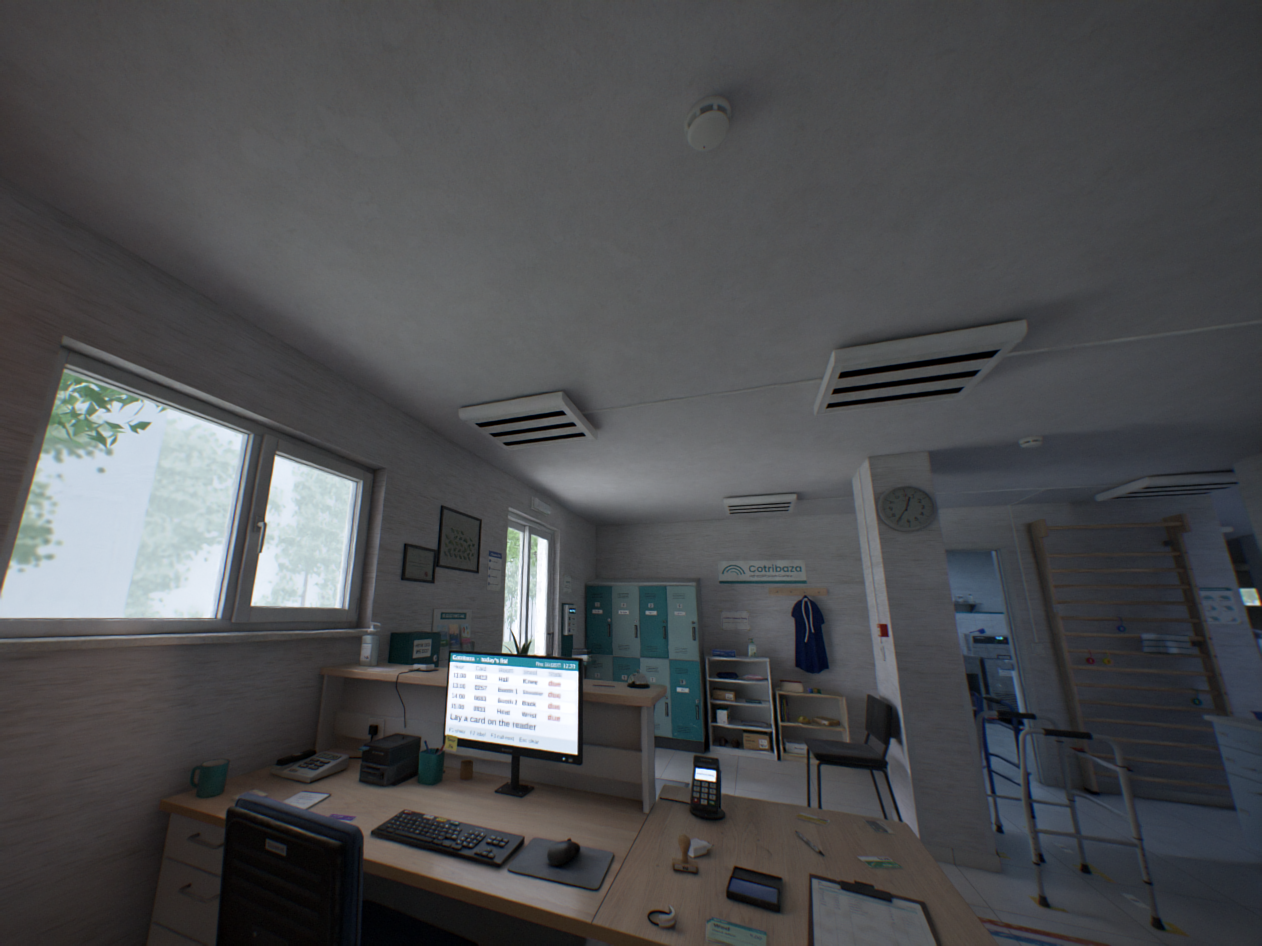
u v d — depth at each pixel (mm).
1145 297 1667
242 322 1910
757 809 1560
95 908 1377
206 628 1787
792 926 971
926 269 1560
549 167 1236
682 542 5749
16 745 1253
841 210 1343
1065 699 4175
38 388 1339
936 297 1694
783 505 4557
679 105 1078
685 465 3655
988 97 1046
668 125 1122
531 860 1196
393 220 1417
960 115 1084
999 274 1575
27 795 1266
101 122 1148
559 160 1216
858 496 3706
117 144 1202
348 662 2293
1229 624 3899
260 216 1414
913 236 1428
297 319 1917
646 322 1880
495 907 1046
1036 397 2421
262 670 1891
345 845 1001
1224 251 1455
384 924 1362
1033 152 1165
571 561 5279
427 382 2422
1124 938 2112
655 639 5166
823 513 5193
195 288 1744
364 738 2054
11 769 1242
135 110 1118
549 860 1175
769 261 1542
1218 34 925
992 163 1195
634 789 1627
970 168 1210
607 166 1229
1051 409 2551
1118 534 4274
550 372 2290
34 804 1277
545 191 1306
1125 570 4130
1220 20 903
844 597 4980
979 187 1262
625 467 3742
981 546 4623
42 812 1290
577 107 1087
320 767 1764
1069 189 1261
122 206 1391
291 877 1024
